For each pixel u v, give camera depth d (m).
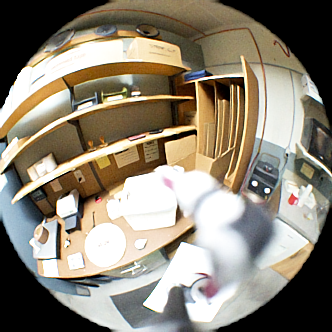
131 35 0.366
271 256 0.327
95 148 0.581
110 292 0.439
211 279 0.078
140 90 0.716
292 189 0.409
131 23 0.317
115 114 0.699
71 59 0.174
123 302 0.347
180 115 0.986
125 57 0.498
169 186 0.219
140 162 0.956
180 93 0.876
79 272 0.210
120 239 0.446
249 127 0.534
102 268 0.284
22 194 0.185
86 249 0.351
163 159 1.097
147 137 0.658
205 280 0.185
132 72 0.534
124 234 0.485
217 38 0.469
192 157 0.879
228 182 0.750
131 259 0.357
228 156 0.548
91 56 0.236
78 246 0.359
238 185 0.977
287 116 0.399
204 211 0.097
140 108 0.790
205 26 0.359
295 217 0.236
